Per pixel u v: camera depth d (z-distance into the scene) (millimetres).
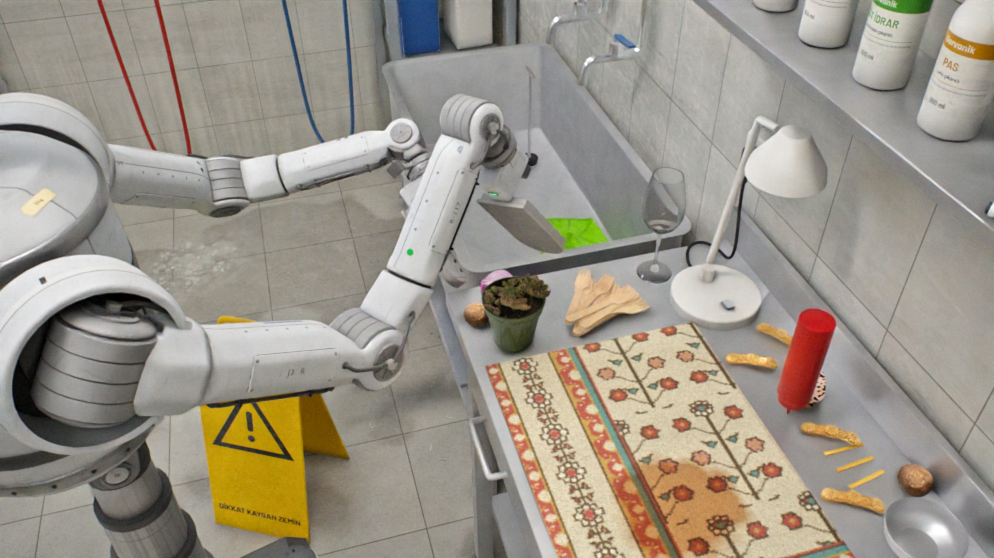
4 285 916
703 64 1756
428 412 2524
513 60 2586
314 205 3364
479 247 2275
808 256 1512
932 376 1255
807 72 1109
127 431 957
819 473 1295
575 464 1303
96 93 3154
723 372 1450
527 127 2750
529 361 1475
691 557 1178
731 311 1549
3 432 1014
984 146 962
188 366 941
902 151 956
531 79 2424
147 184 1405
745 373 1459
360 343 1167
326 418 2201
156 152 1458
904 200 1245
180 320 947
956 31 911
